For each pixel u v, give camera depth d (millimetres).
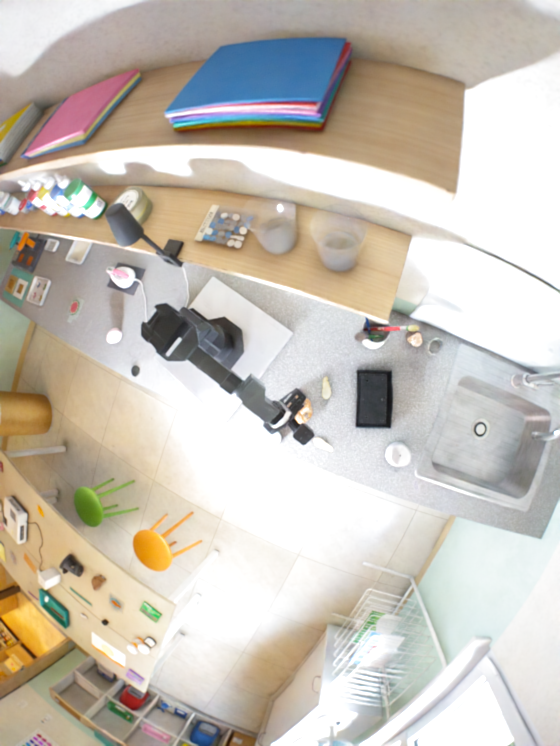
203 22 190
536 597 586
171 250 616
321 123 189
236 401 1014
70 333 1239
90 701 1265
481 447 998
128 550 1988
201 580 1848
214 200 628
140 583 1182
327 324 1007
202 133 220
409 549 1624
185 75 251
